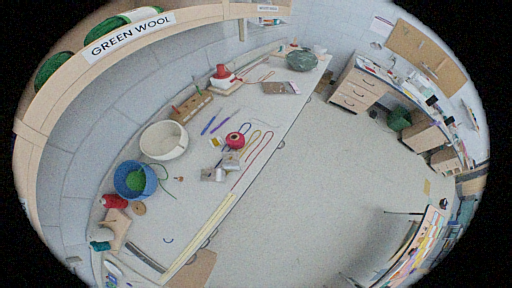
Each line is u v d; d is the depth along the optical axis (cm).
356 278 56.7
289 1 13.4
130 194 33.2
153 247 29.3
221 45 42.3
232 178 40.1
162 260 27.1
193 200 37.3
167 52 27.7
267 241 92.0
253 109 49.7
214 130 45.4
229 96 52.4
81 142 20.9
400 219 87.9
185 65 38.0
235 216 101.4
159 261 26.7
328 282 62.0
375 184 108.9
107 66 6.4
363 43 73.1
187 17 7.6
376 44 51.6
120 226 29.5
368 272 57.9
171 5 6.9
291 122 47.6
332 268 72.9
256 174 40.6
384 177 111.3
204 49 38.3
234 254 86.3
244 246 90.1
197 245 31.3
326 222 97.2
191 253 29.8
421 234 31.7
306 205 104.4
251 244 90.9
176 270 25.6
